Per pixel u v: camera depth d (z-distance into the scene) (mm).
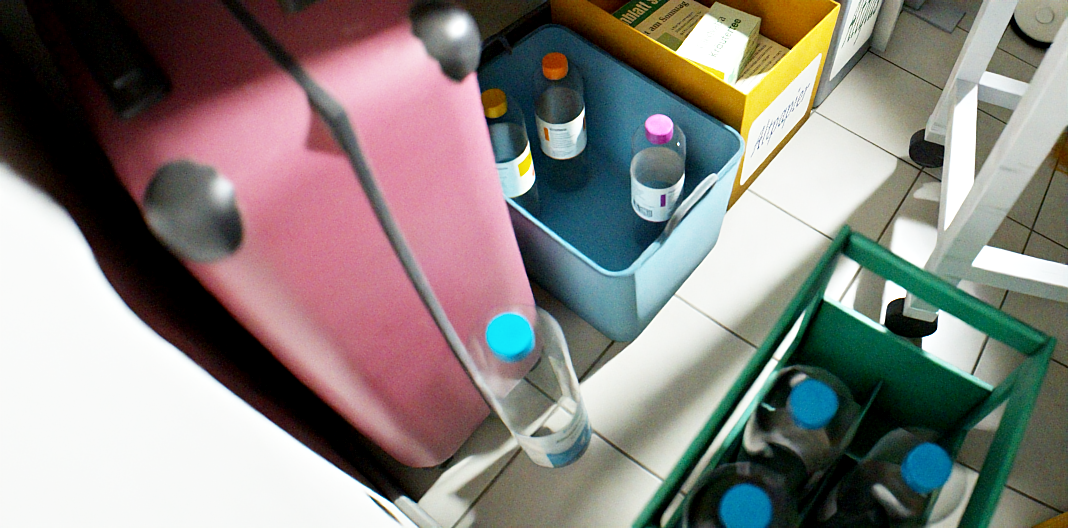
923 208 1027
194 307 401
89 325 154
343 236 322
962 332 883
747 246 901
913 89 1221
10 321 103
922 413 704
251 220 257
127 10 283
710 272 856
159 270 369
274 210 268
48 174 233
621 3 1025
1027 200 1092
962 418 674
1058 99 546
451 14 360
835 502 535
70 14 254
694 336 785
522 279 557
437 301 434
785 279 879
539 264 705
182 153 241
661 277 720
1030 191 1108
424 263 404
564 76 759
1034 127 570
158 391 174
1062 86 537
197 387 230
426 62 344
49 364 108
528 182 772
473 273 466
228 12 308
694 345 776
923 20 1381
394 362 408
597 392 698
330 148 294
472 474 586
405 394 434
